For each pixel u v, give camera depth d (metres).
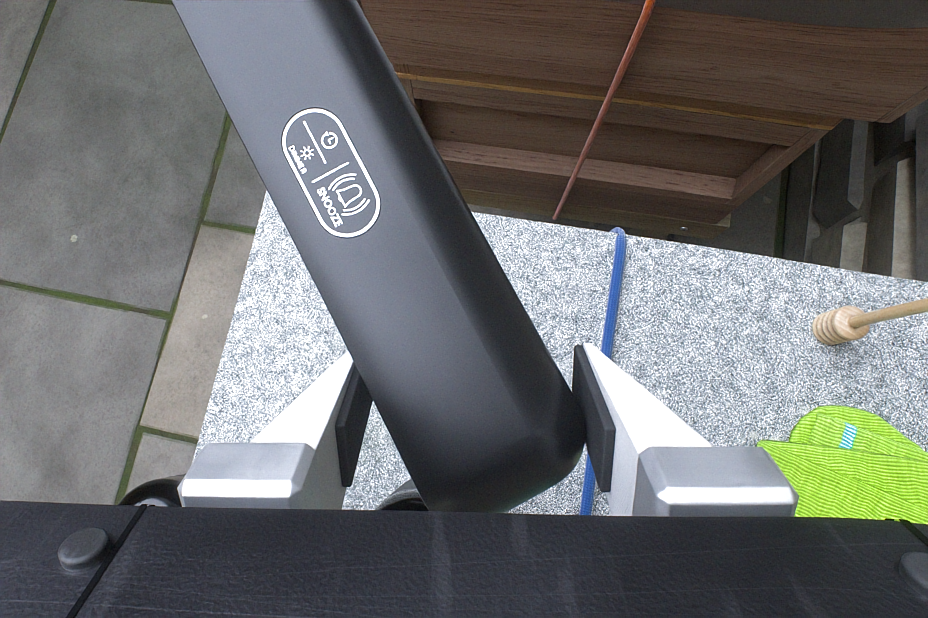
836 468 0.338
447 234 0.124
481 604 0.064
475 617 0.063
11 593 0.069
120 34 1.529
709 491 0.082
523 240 0.400
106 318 1.358
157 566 0.072
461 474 0.118
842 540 0.069
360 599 0.066
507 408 0.118
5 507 0.083
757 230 1.234
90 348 1.346
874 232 0.918
